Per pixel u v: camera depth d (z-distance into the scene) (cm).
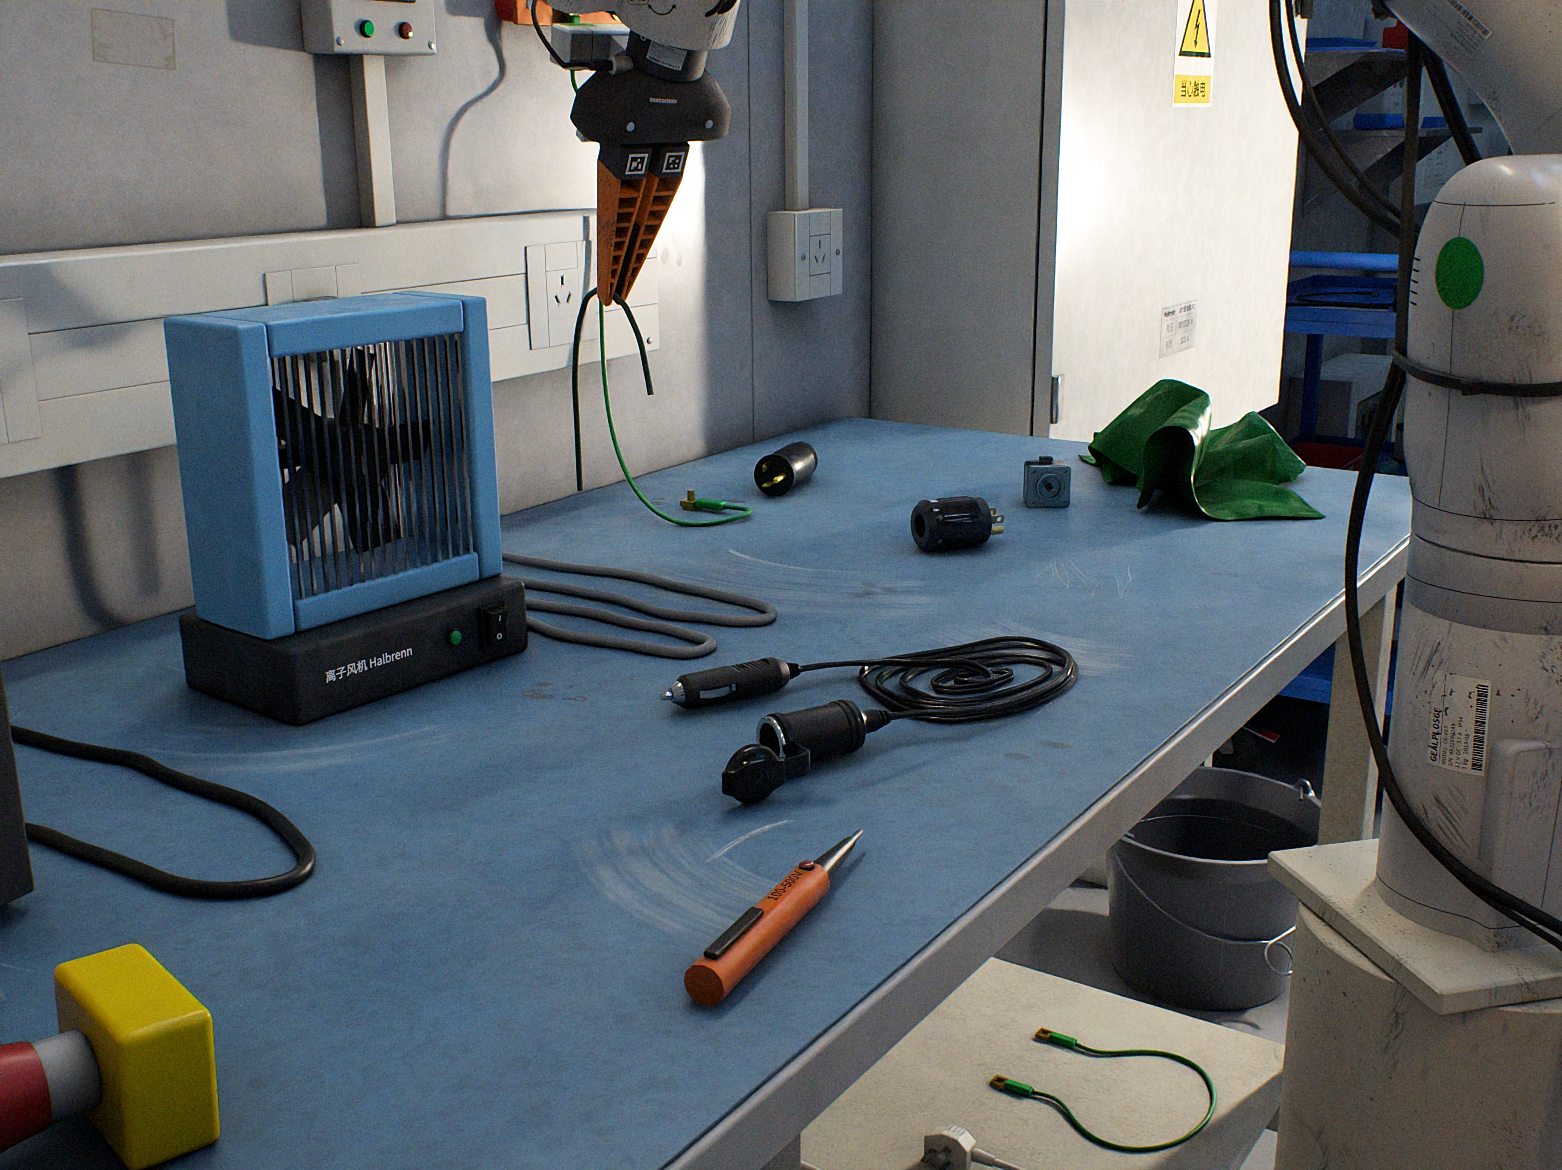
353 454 90.3
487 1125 53.3
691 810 77.3
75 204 100.5
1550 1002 68.5
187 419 88.1
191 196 107.2
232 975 62.8
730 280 158.6
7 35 95.4
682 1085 55.4
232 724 88.8
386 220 119.3
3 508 99.5
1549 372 63.2
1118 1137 148.4
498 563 100.1
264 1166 51.3
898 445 161.8
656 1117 53.7
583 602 110.5
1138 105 179.9
